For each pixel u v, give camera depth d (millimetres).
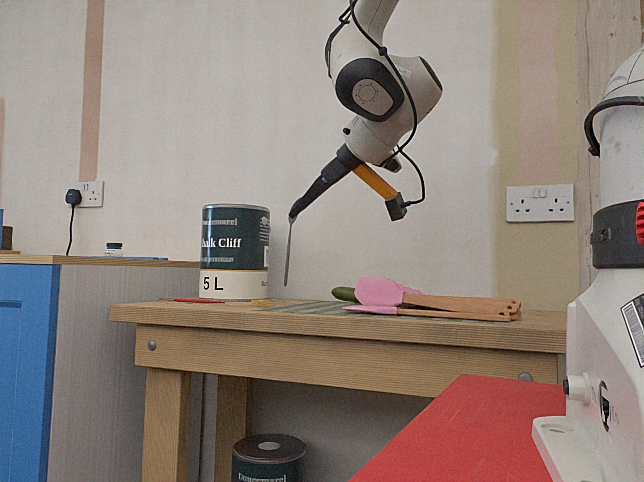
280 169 1386
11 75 1797
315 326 842
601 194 292
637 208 228
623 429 207
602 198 289
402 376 802
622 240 253
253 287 1177
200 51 1511
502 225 1168
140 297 1161
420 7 1275
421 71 754
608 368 229
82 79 1674
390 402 1232
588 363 268
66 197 1620
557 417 309
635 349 205
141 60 1590
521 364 741
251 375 898
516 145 1169
